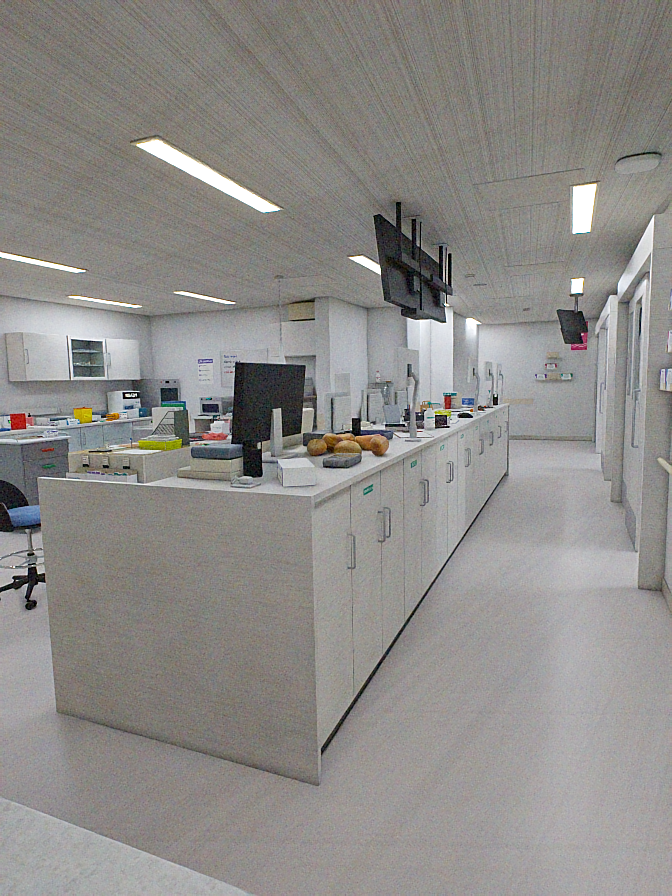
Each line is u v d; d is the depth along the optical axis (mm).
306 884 1613
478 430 5452
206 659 2130
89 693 2395
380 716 2408
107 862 534
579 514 5809
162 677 2226
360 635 2431
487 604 3566
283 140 2752
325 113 2482
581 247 5209
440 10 1801
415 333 8919
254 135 2689
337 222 4209
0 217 3908
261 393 2600
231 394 9309
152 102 2353
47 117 2465
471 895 1568
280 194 3549
